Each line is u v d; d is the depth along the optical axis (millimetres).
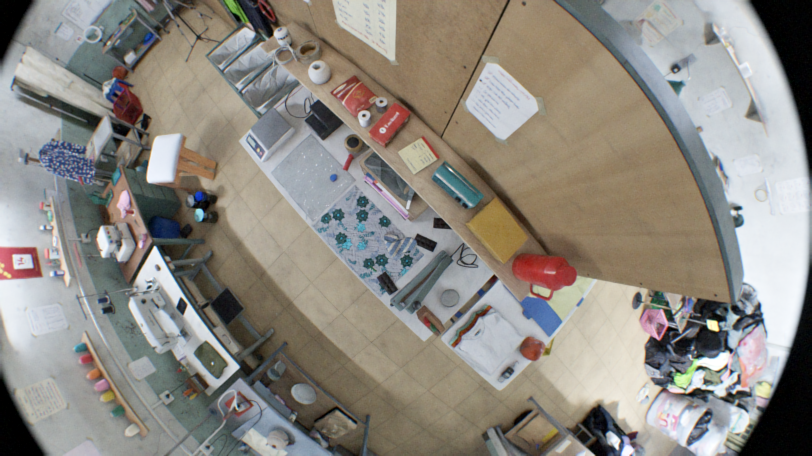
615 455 1278
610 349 2075
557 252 784
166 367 1249
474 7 330
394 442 2013
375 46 689
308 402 1836
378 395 2066
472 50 430
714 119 914
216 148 2254
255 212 2201
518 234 796
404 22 498
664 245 322
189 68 2354
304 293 2145
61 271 769
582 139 377
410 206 1156
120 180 1461
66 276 800
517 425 1833
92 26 1246
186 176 2232
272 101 1577
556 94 354
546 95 376
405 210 1224
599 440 1562
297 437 1230
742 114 608
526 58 345
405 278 1370
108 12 1385
